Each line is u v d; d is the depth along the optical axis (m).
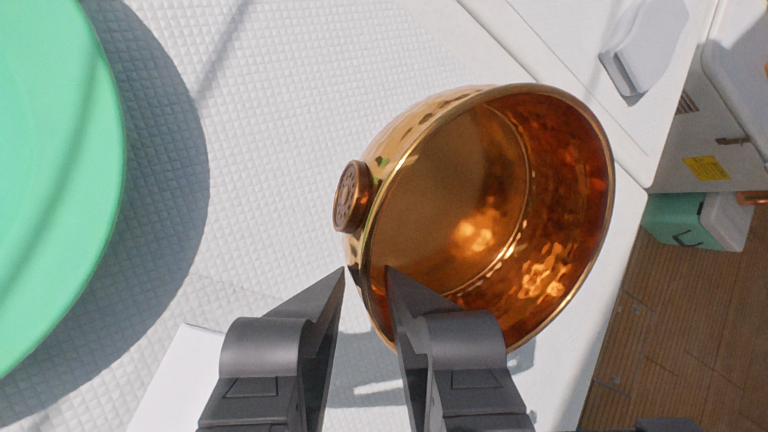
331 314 0.132
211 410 0.079
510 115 0.181
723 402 2.612
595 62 0.338
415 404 0.118
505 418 0.078
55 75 0.140
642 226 2.085
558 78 0.317
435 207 0.188
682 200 1.855
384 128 0.148
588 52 0.333
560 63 0.318
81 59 0.140
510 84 0.124
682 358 2.333
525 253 0.209
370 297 0.132
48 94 0.140
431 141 0.174
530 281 0.201
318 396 0.119
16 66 0.138
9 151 0.151
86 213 0.142
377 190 0.128
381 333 0.140
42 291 0.137
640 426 0.078
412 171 0.176
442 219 0.193
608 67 0.339
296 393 0.088
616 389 2.047
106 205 0.143
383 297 0.189
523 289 0.201
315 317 0.111
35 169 0.141
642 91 0.335
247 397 0.082
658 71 0.341
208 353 0.191
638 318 2.097
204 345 0.190
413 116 0.135
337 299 0.145
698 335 2.422
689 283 2.350
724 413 2.623
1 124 0.151
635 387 2.096
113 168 0.143
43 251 0.140
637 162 0.376
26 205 0.140
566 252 0.189
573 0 0.321
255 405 0.080
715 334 2.531
